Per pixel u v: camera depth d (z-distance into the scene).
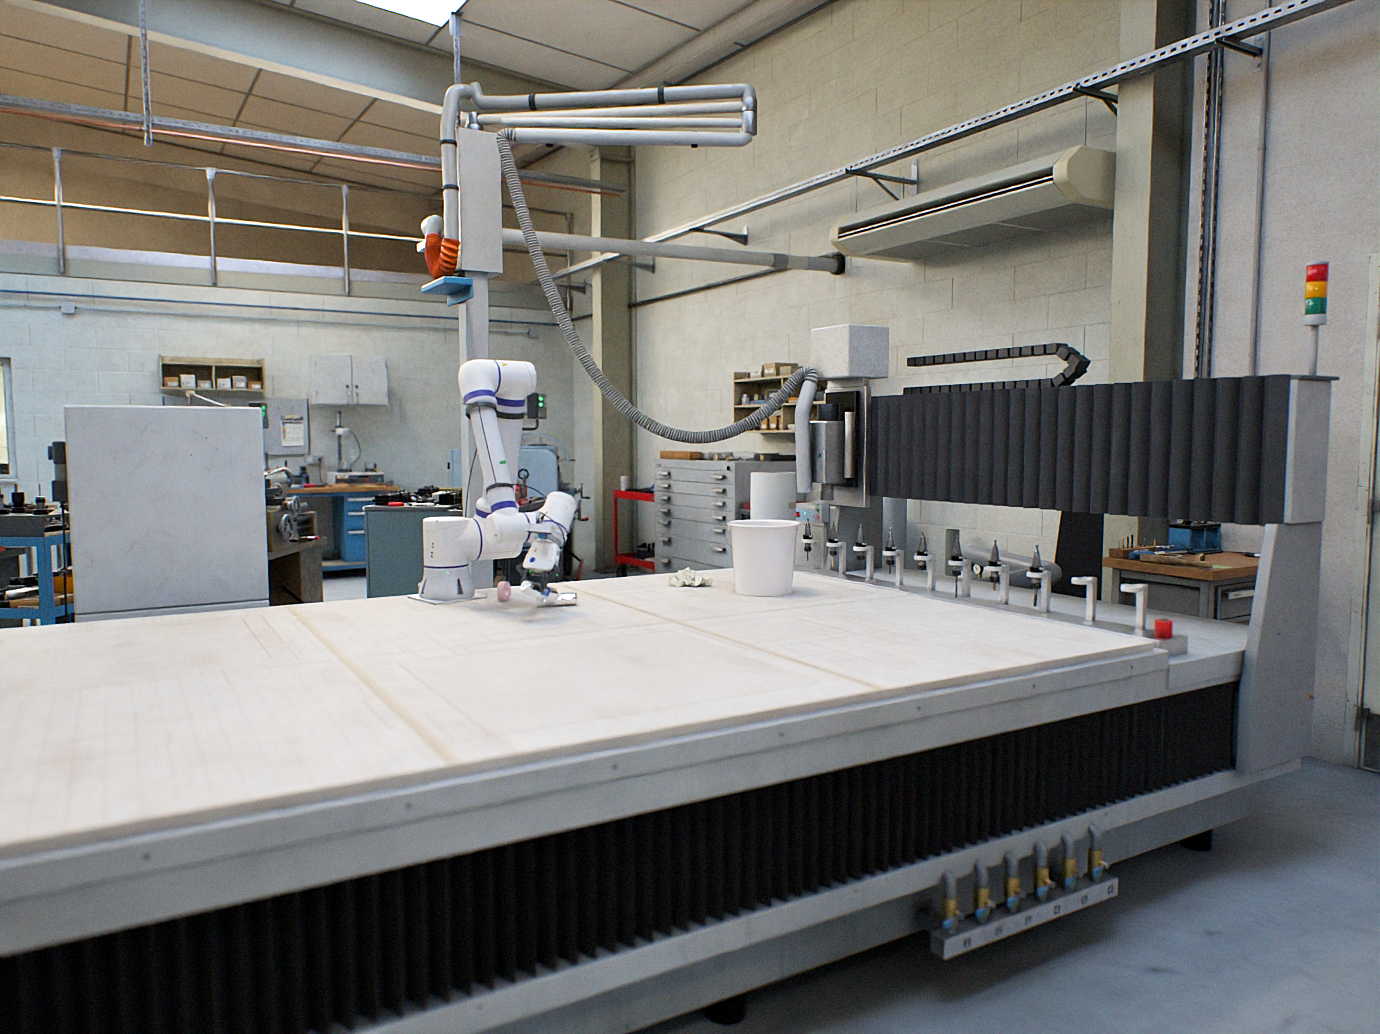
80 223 12.417
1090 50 5.311
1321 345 4.132
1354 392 4.031
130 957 1.537
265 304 9.647
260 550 3.642
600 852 1.961
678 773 1.987
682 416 9.250
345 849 1.657
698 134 4.689
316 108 10.833
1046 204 4.923
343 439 10.110
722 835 2.067
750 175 8.118
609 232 9.840
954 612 3.274
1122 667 2.697
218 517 3.561
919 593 3.734
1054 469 3.699
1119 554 4.222
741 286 8.302
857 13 6.906
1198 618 3.508
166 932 1.583
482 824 1.779
